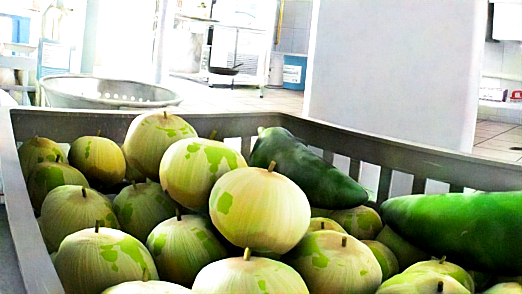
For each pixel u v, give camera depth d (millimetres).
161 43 855
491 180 307
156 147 211
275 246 153
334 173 309
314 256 159
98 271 108
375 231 295
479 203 227
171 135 220
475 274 222
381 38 818
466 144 746
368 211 308
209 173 183
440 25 780
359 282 153
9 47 960
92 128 291
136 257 126
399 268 258
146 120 223
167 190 182
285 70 4098
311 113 854
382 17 821
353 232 289
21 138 235
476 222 220
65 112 266
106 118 303
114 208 183
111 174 249
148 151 210
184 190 178
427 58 783
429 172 344
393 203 273
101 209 164
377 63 816
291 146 342
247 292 118
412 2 803
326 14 862
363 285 154
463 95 753
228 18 2995
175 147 193
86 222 149
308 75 869
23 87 697
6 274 168
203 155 187
